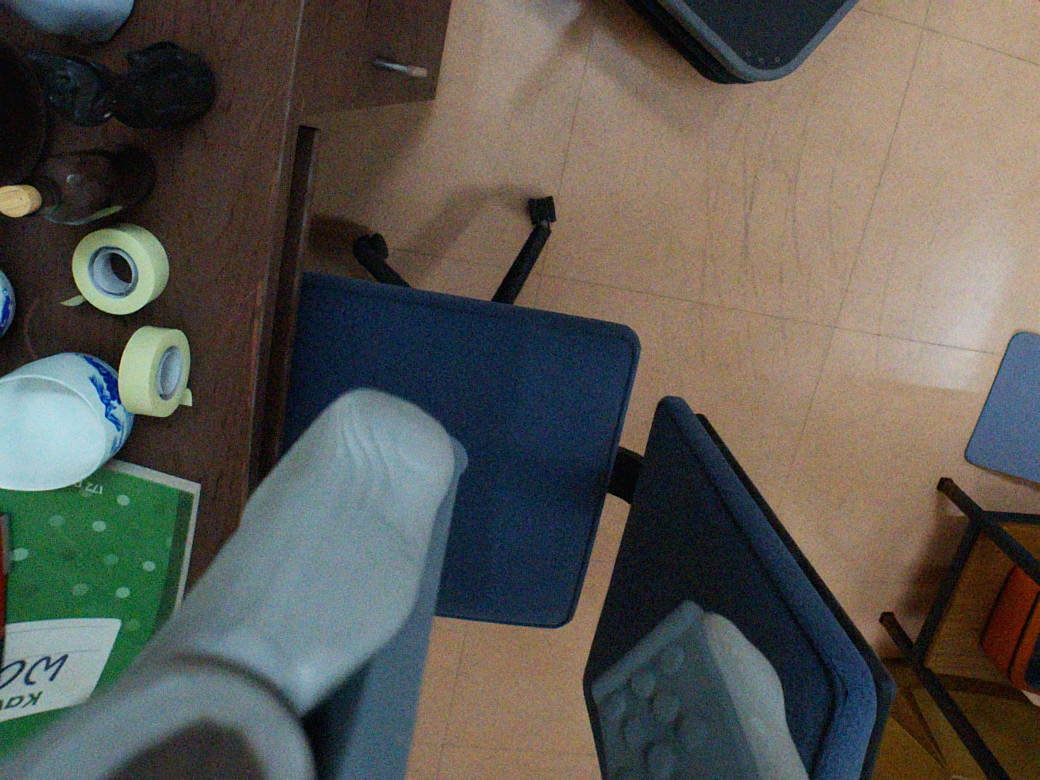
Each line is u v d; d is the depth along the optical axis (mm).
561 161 1170
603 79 1147
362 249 1072
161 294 400
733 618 441
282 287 515
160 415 371
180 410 417
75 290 393
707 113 1179
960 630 1303
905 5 1174
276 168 391
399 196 1154
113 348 403
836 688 337
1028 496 1450
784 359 1300
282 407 538
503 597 808
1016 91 1232
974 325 1330
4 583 414
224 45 373
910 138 1229
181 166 385
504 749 1452
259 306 408
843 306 1289
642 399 1287
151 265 376
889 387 1339
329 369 724
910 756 1328
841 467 1369
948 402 1364
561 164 1171
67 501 410
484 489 782
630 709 60
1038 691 1244
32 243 384
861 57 1186
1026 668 1231
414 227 1168
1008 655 1244
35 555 415
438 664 1377
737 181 1212
